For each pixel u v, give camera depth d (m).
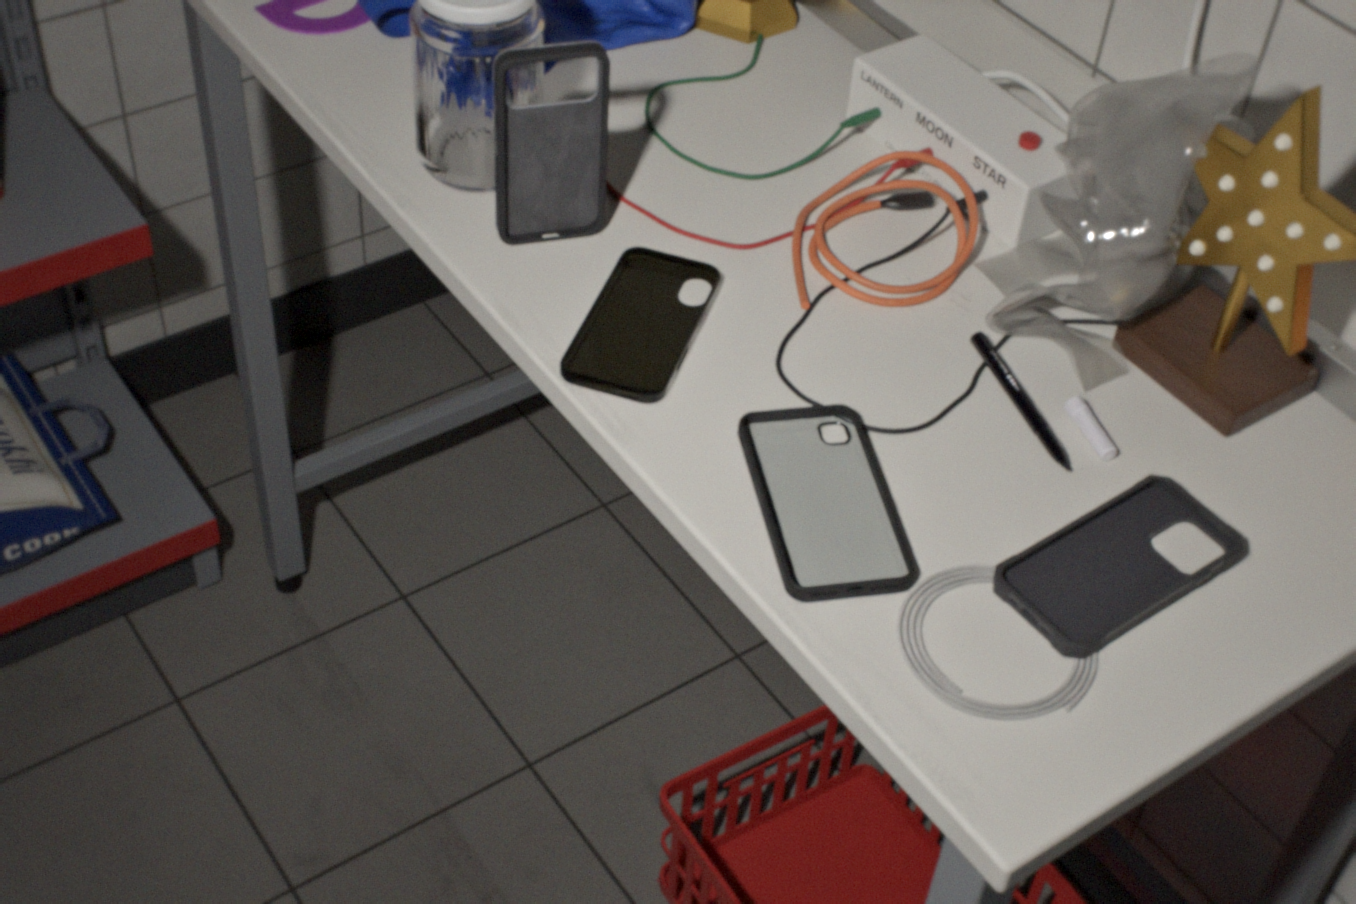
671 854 1.858
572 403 1.170
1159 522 1.108
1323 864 1.522
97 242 1.803
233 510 2.297
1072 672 1.025
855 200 1.329
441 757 2.043
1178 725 1.006
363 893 1.911
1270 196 1.114
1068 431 1.175
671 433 1.151
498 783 2.022
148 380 2.397
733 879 1.946
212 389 2.456
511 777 2.029
